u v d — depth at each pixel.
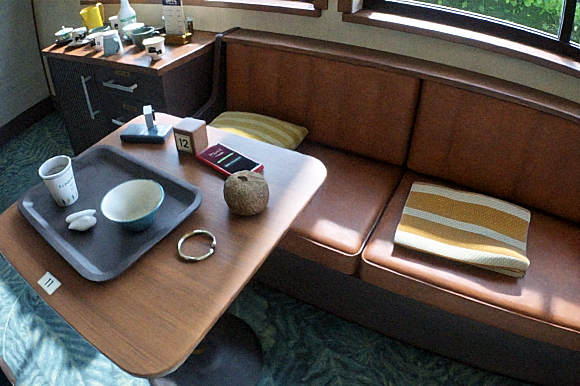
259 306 1.440
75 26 2.114
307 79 1.391
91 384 1.122
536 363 0.984
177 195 0.806
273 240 0.714
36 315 1.321
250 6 1.460
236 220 0.755
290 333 1.347
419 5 1.281
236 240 0.713
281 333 1.347
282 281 1.356
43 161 2.215
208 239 0.714
